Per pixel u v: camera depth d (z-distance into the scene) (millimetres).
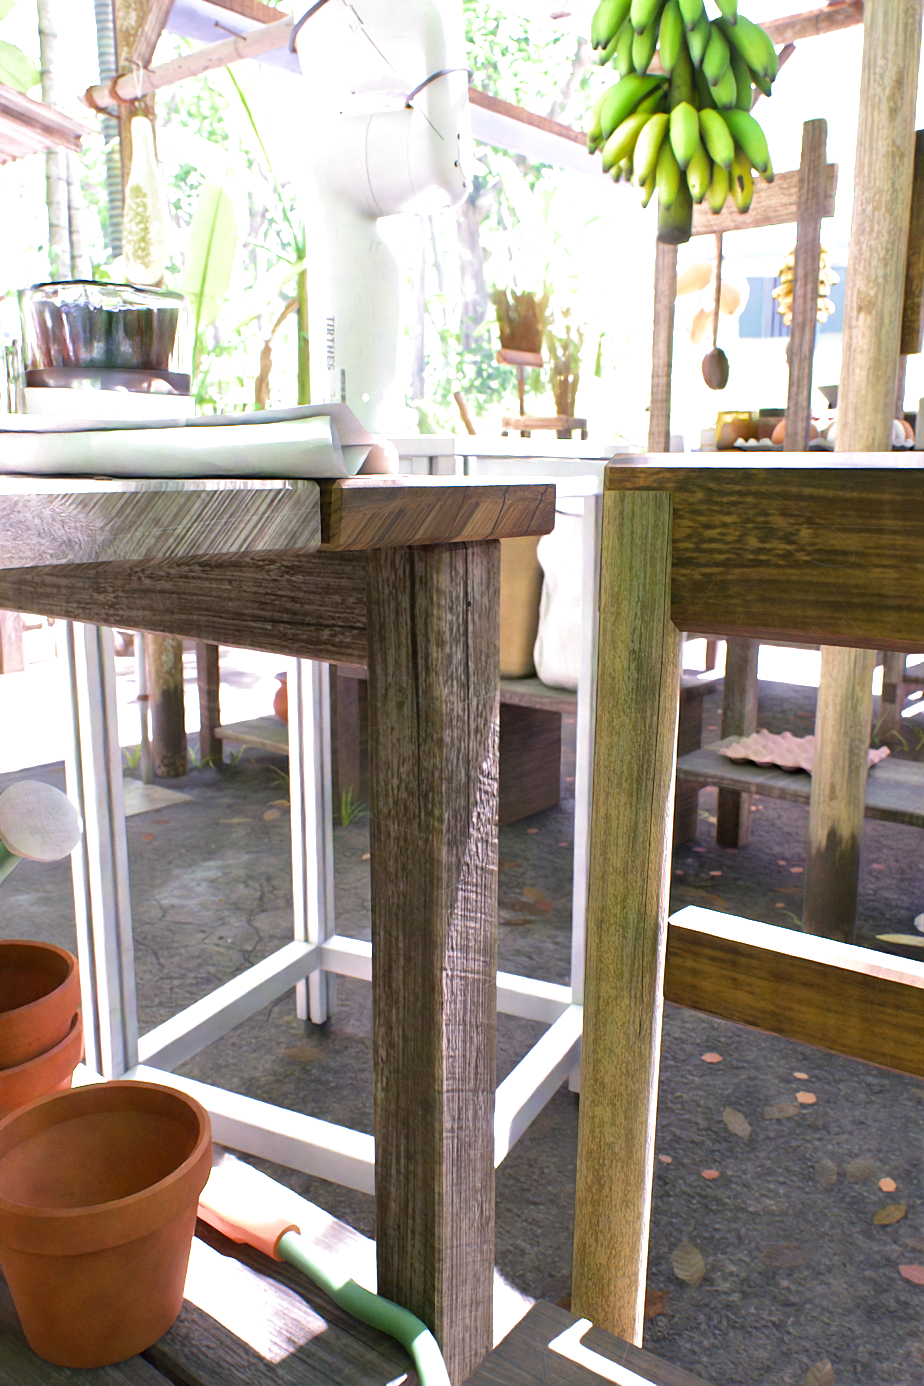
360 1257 672
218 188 7353
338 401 1121
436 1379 575
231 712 3628
